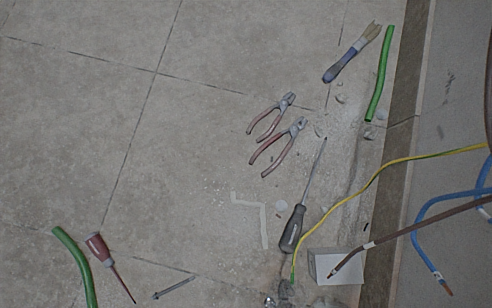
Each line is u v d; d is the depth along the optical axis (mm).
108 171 555
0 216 537
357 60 606
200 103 585
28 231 531
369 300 469
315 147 565
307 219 535
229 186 549
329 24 625
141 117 579
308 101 586
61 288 510
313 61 605
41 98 588
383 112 567
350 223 533
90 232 531
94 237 506
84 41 617
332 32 620
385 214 489
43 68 603
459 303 305
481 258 292
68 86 594
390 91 590
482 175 246
